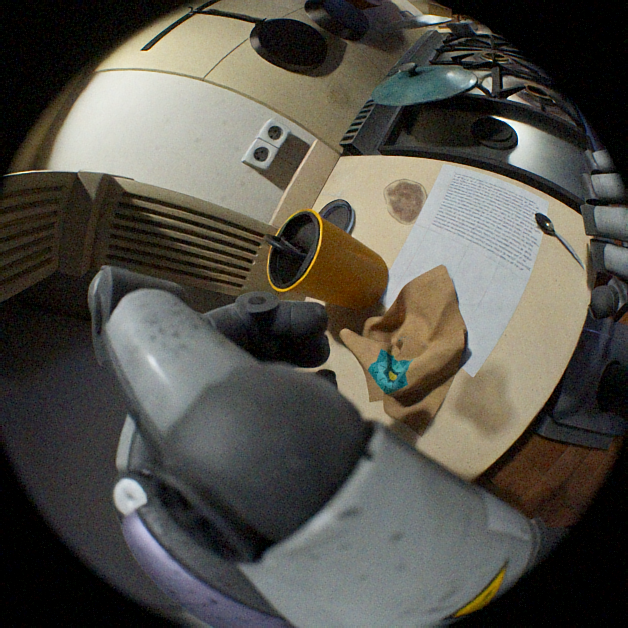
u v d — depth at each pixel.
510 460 0.525
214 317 0.096
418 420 0.254
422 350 0.263
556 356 0.122
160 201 0.236
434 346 0.225
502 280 0.197
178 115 0.237
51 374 0.142
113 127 0.151
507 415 0.163
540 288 0.151
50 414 0.096
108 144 0.172
